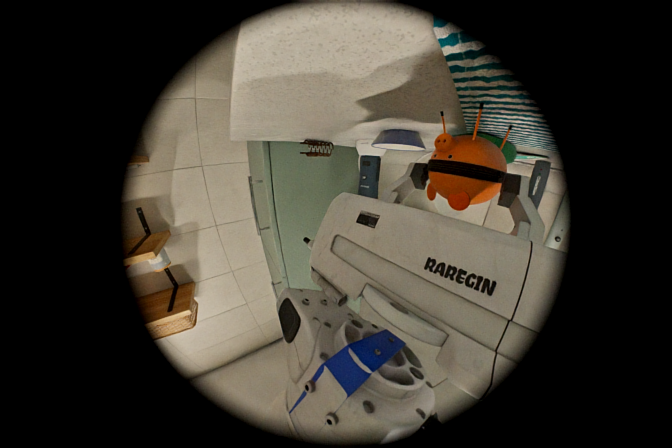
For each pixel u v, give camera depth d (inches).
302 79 2.79
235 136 8.84
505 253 2.08
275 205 17.17
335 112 5.31
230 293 30.98
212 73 16.18
